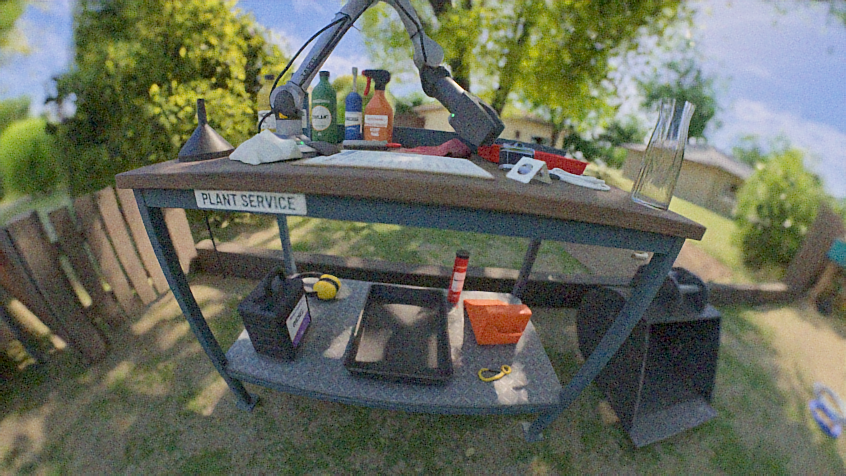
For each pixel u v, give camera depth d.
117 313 0.777
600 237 0.328
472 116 0.483
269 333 0.593
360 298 0.959
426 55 0.513
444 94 0.533
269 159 0.354
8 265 0.386
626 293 0.793
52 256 0.479
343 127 0.788
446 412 0.588
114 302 0.775
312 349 0.707
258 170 0.300
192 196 0.336
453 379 0.653
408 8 0.458
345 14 0.424
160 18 1.253
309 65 0.460
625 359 0.702
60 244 0.511
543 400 0.582
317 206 0.334
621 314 0.432
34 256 0.386
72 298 0.538
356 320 0.846
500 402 0.584
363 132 0.720
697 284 0.685
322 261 1.295
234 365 0.602
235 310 1.112
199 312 0.509
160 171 0.305
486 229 0.335
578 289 1.277
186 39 1.292
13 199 2.545
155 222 0.375
